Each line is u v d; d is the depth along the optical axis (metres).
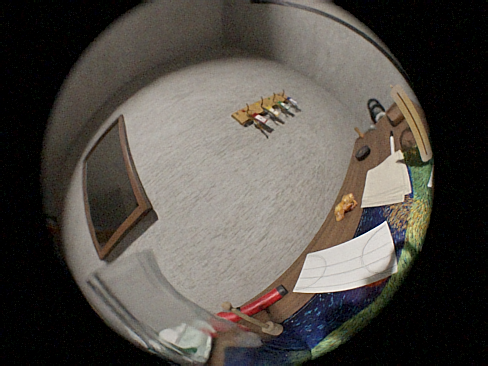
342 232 0.144
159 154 0.266
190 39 0.501
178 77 0.415
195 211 0.229
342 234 0.140
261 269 0.196
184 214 0.225
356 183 0.196
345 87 0.370
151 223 0.210
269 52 0.560
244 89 0.378
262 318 0.091
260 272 0.193
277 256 0.207
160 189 0.238
